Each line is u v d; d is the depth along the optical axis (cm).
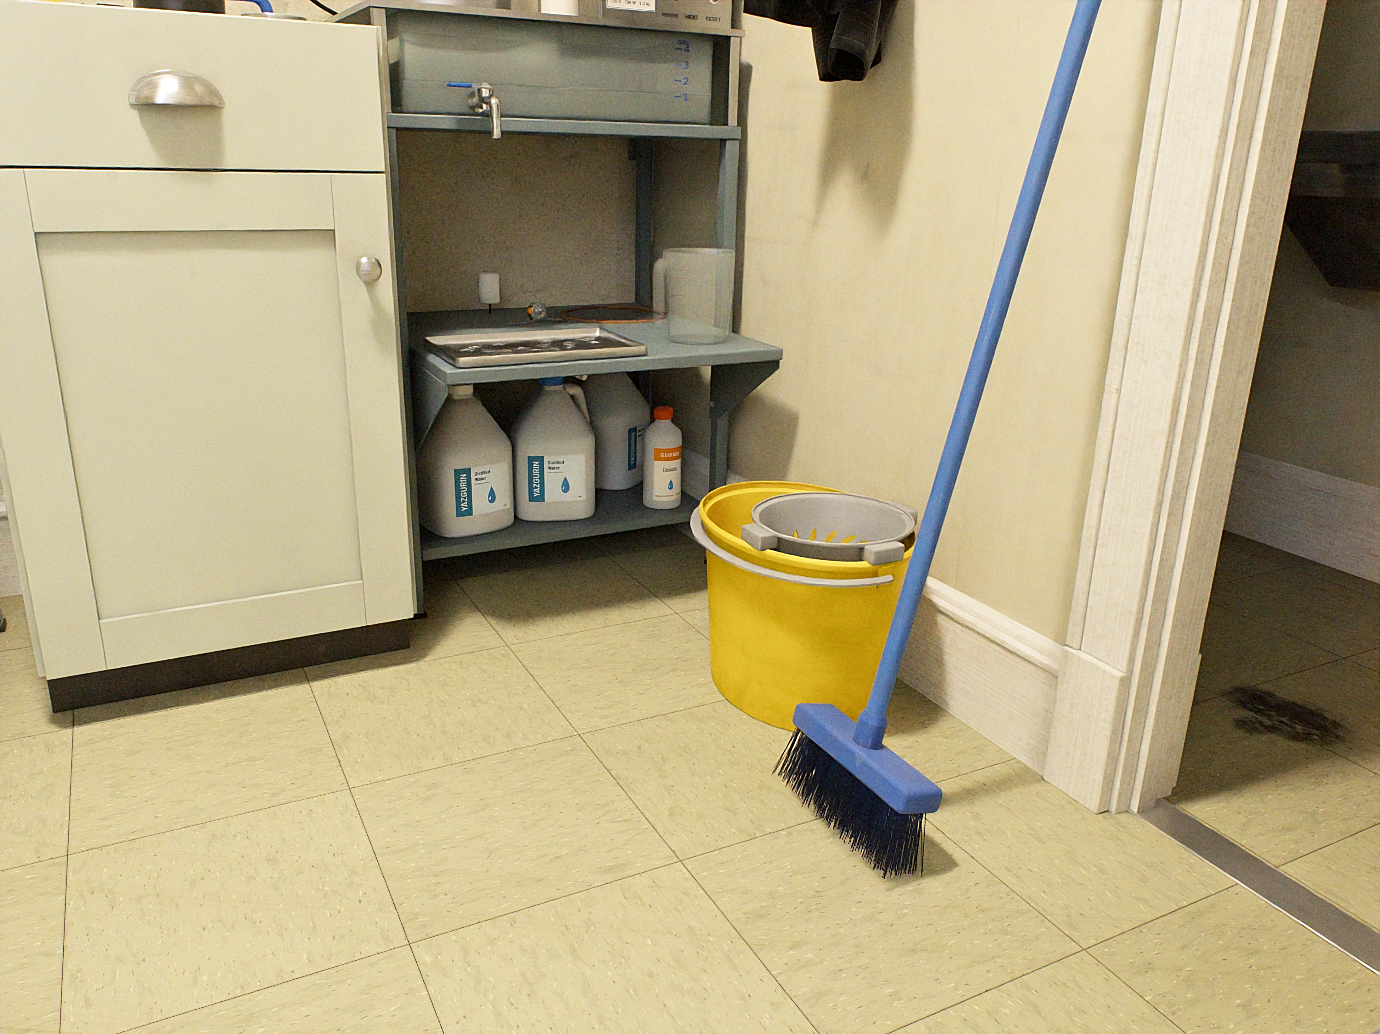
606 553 211.7
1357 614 192.0
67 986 100.5
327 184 137.6
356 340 145.0
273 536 148.4
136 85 124.8
